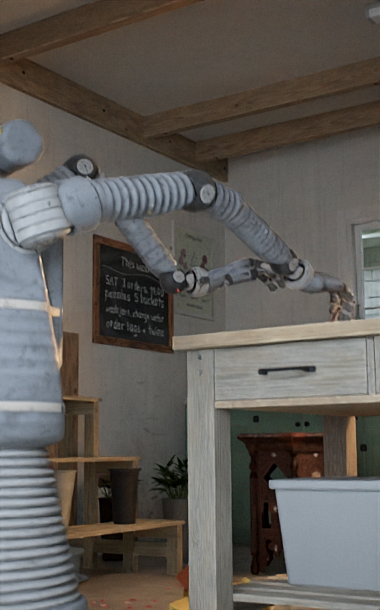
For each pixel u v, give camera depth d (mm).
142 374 5668
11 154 2201
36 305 2030
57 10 4452
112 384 5412
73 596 2072
